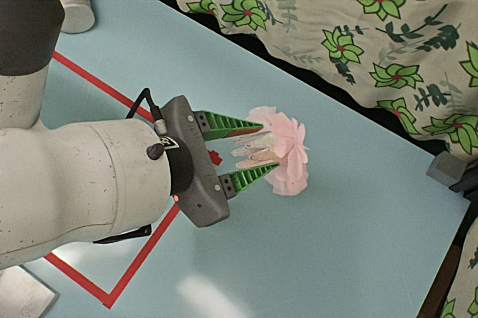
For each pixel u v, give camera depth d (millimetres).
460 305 565
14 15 242
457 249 1407
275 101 722
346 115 713
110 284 620
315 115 713
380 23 545
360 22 567
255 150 496
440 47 539
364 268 627
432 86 591
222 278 622
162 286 619
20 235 237
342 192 667
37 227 242
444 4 470
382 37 561
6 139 247
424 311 1340
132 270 626
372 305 609
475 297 539
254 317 604
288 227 648
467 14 476
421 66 587
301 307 609
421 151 691
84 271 626
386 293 615
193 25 776
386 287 618
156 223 650
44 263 630
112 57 753
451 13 484
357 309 608
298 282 620
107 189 274
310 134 701
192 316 604
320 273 625
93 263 630
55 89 731
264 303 610
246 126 446
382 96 678
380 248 637
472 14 471
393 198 664
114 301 611
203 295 614
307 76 1099
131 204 290
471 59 501
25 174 238
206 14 1136
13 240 235
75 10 712
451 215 654
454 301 586
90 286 618
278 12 637
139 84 734
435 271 626
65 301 612
